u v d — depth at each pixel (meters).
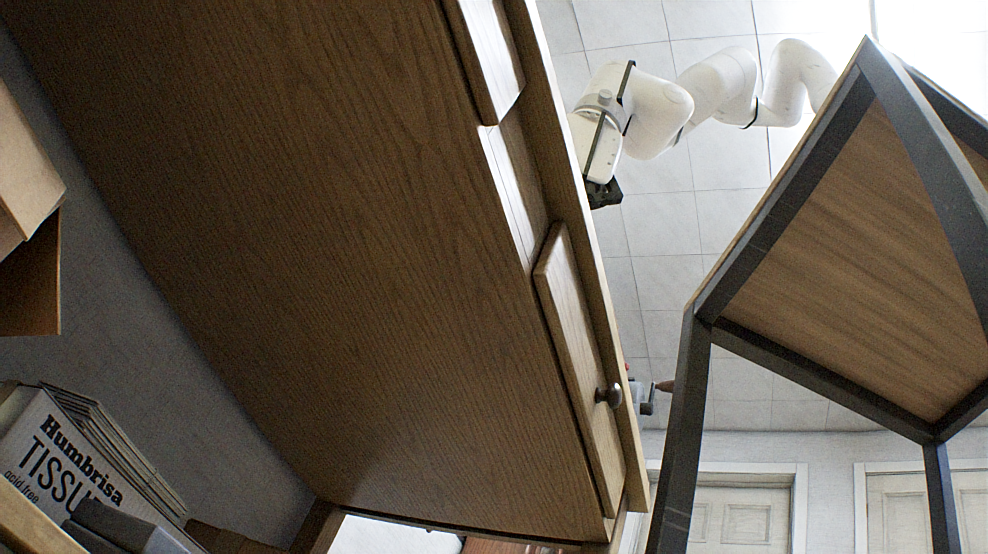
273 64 0.522
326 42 0.493
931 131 0.315
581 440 0.779
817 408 2.828
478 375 0.737
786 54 0.948
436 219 0.594
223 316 0.829
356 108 0.532
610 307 0.774
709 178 2.227
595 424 0.777
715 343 0.727
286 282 0.731
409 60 0.485
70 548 0.221
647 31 1.922
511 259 0.599
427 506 1.027
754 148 2.080
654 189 2.338
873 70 0.427
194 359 0.950
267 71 0.529
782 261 0.651
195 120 0.596
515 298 0.633
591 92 0.817
